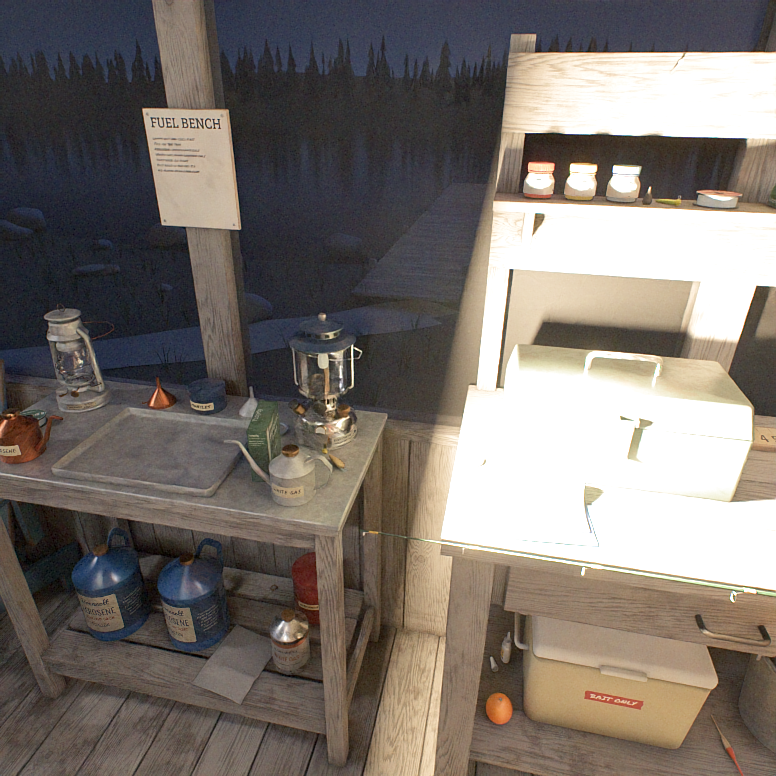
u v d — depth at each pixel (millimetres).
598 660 1132
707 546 851
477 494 957
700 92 955
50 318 1300
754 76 930
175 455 1220
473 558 866
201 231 1308
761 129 960
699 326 1169
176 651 1688
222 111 1164
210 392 1365
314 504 1081
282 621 1397
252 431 1086
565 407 935
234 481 1144
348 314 6267
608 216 1072
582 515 904
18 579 1370
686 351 1212
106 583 1433
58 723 1487
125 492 1106
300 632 1389
